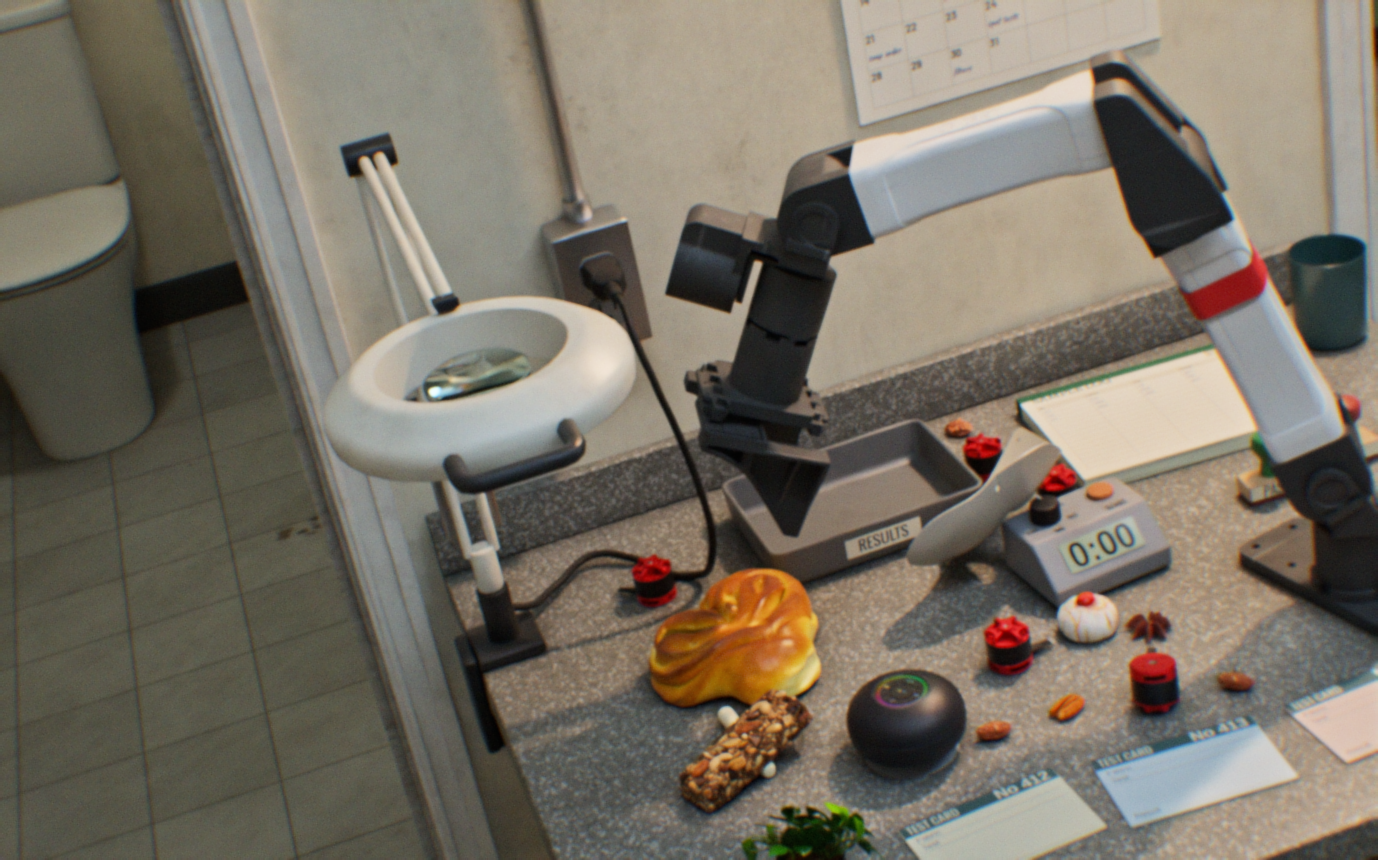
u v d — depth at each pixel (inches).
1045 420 77.31
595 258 72.16
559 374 49.93
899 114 75.52
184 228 190.63
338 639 140.35
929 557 68.30
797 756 63.81
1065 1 75.48
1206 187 57.98
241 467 165.27
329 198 70.74
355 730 130.69
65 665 144.13
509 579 75.98
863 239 60.59
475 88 70.65
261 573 150.05
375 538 75.94
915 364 79.26
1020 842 58.42
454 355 54.34
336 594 145.51
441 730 80.03
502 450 48.84
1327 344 78.82
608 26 71.10
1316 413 61.61
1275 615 65.41
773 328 62.50
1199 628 65.57
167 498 163.04
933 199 60.06
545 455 47.75
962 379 79.88
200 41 66.96
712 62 72.68
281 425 170.48
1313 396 61.48
